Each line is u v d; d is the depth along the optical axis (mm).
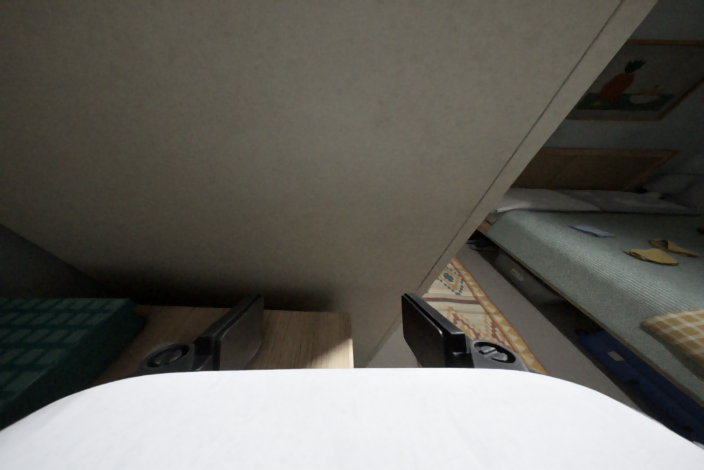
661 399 707
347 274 271
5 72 118
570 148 1408
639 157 1448
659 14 975
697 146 1417
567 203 1310
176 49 108
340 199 178
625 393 773
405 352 895
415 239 214
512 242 1210
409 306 88
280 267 264
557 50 103
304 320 249
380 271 263
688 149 1434
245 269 271
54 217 208
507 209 1302
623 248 910
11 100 129
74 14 100
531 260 1086
